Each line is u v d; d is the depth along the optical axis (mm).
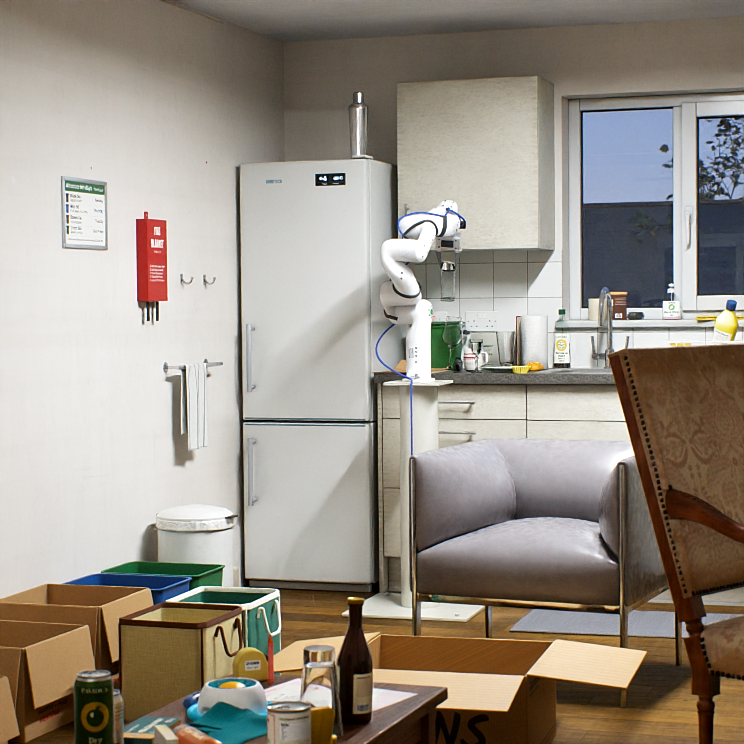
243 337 7337
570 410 6963
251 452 7286
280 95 7831
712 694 3989
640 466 4086
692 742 4764
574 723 4990
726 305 6801
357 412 7196
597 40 7431
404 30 7542
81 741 2969
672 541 4028
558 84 7490
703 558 4053
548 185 7394
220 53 7186
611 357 4133
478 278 7627
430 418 6778
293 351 7271
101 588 5622
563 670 4481
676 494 4020
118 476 6313
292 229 7250
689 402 4182
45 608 5280
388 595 7102
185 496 6868
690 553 4027
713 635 3965
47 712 4944
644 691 5386
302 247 7240
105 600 5620
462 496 5514
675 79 7337
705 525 3967
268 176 7273
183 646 4960
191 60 6911
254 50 7537
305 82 7841
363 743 3173
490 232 7278
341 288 7195
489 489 5633
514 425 7036
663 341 6978
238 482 7381
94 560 6138
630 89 7397
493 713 4438
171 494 6745
